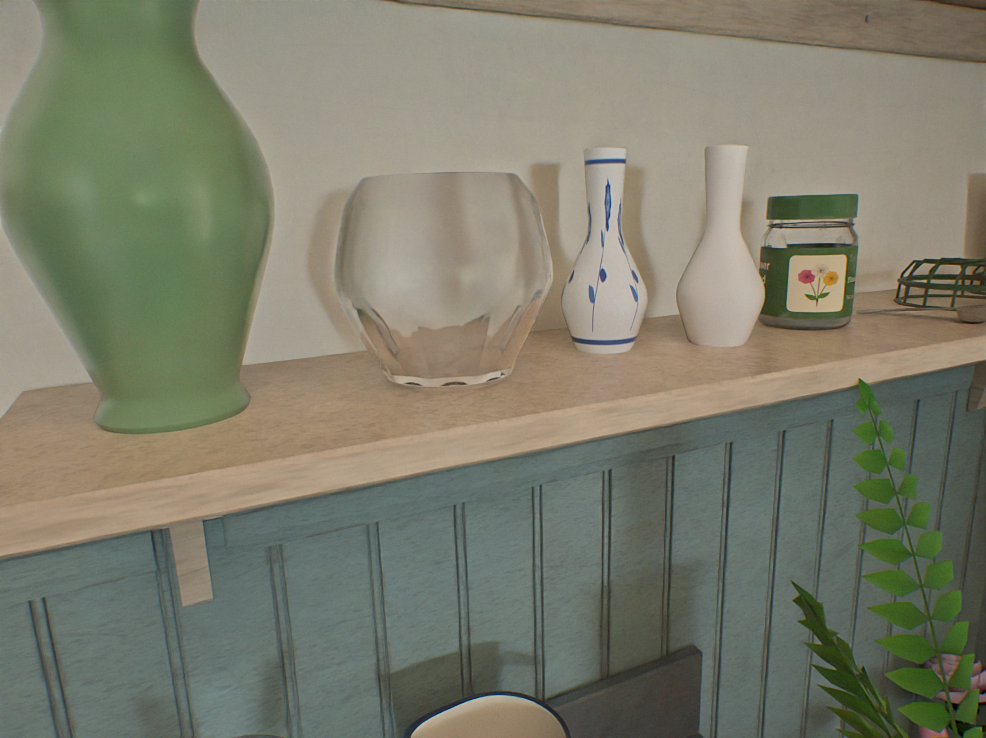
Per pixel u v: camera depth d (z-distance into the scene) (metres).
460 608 0.654
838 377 0.472
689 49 0.641
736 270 0.512
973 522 1.025
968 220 0.876
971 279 0.735
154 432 0.359
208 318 0.353
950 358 0.525
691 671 0.782
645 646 0.772
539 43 0.574
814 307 0.577
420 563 0.623
